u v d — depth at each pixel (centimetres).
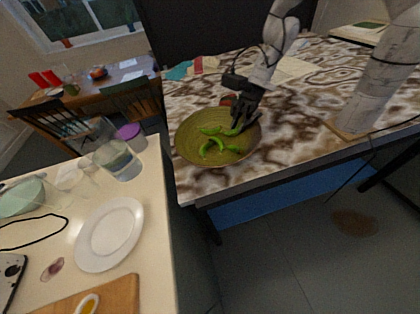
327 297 91.5
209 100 83.4
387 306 86.0
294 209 125.8
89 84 170.1
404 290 89.0
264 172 50.1
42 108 128.1
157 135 68.7
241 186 48.4
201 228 108.8
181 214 66.5
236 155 52.8
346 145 52.3
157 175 54.3
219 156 55.1
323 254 104.6
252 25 118.9
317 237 111.3
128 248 38.6
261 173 50.0
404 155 91.9
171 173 73.5
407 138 53.7
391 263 97.0
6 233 48.0
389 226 109.4
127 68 187.1
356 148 51.4
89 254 39.2
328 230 113.1
